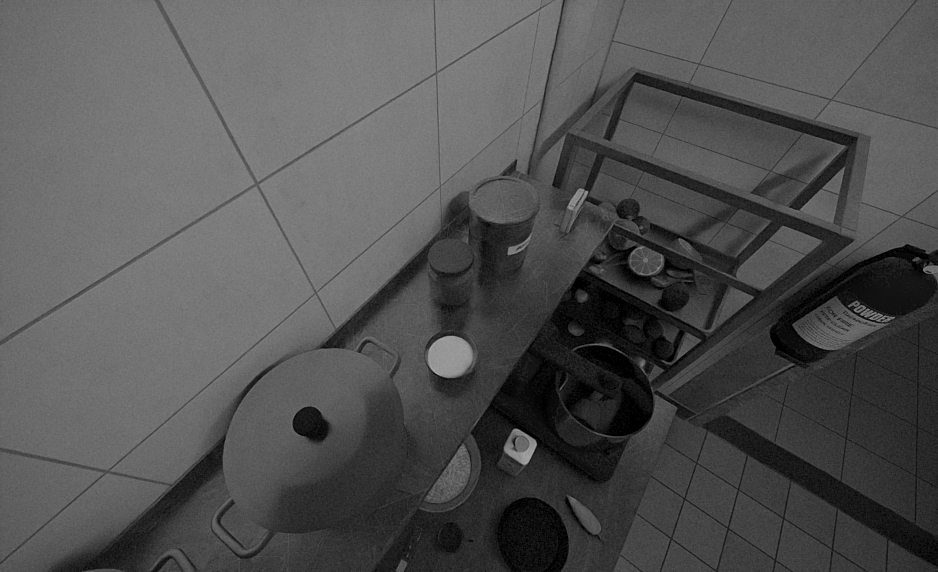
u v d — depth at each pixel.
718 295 1.105
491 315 0.681
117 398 0.370
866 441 1.927
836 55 0.805
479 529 0.998
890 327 1.084
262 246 0.421
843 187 0.743
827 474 1.836
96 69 0.243
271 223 0.416
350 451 0.413
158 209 0.314
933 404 2.039
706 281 1.137
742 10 0.846
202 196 0.339
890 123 0.823
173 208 0.324
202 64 0.288
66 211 0.266
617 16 0.988
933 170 0.831
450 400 0.589
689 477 1.830
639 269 1.113
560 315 1.582
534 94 0.810
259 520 0.384
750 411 2.017
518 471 0.983
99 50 0.239
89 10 0.227
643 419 0.940
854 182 0.729
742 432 1.951
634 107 1.121
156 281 0.344
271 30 0.316
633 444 1.123
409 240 0.685
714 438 1.936
